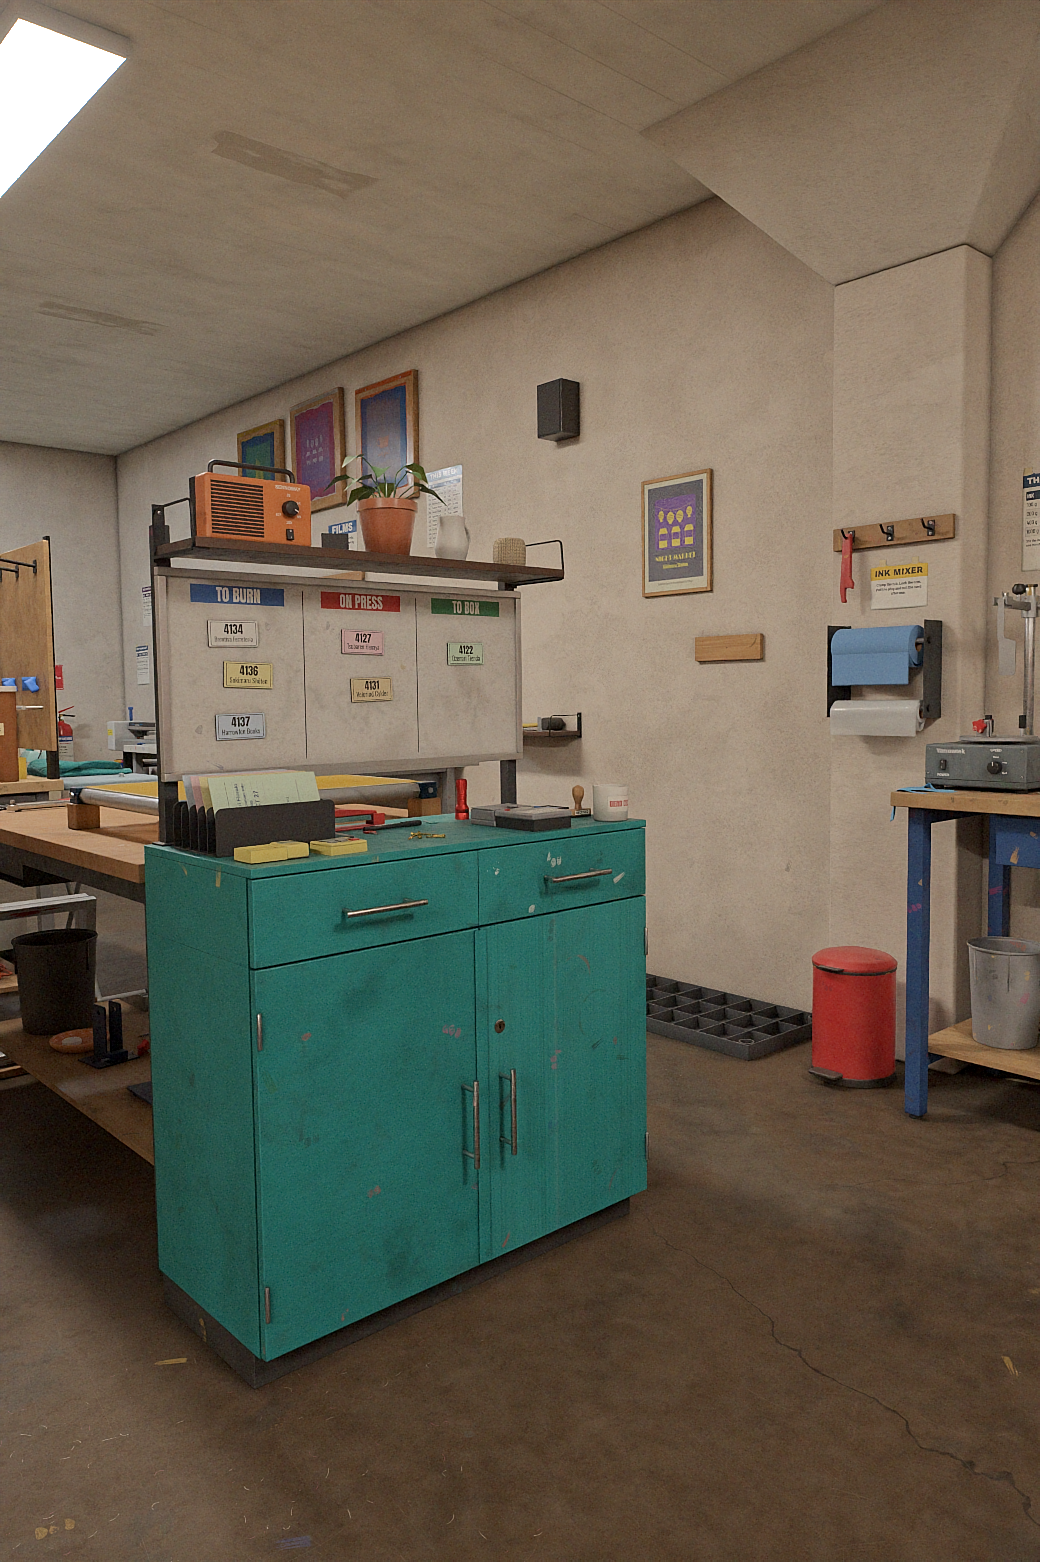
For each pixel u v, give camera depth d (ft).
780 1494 5.310
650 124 11.523
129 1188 8.719
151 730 23.980
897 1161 9.038
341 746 7.616
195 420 23.567
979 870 11.170
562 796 15.779
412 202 13.276
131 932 18.278
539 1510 5.226
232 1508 5.263
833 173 10.751
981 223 10.349
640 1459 5.564
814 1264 7.433
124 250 14.590
